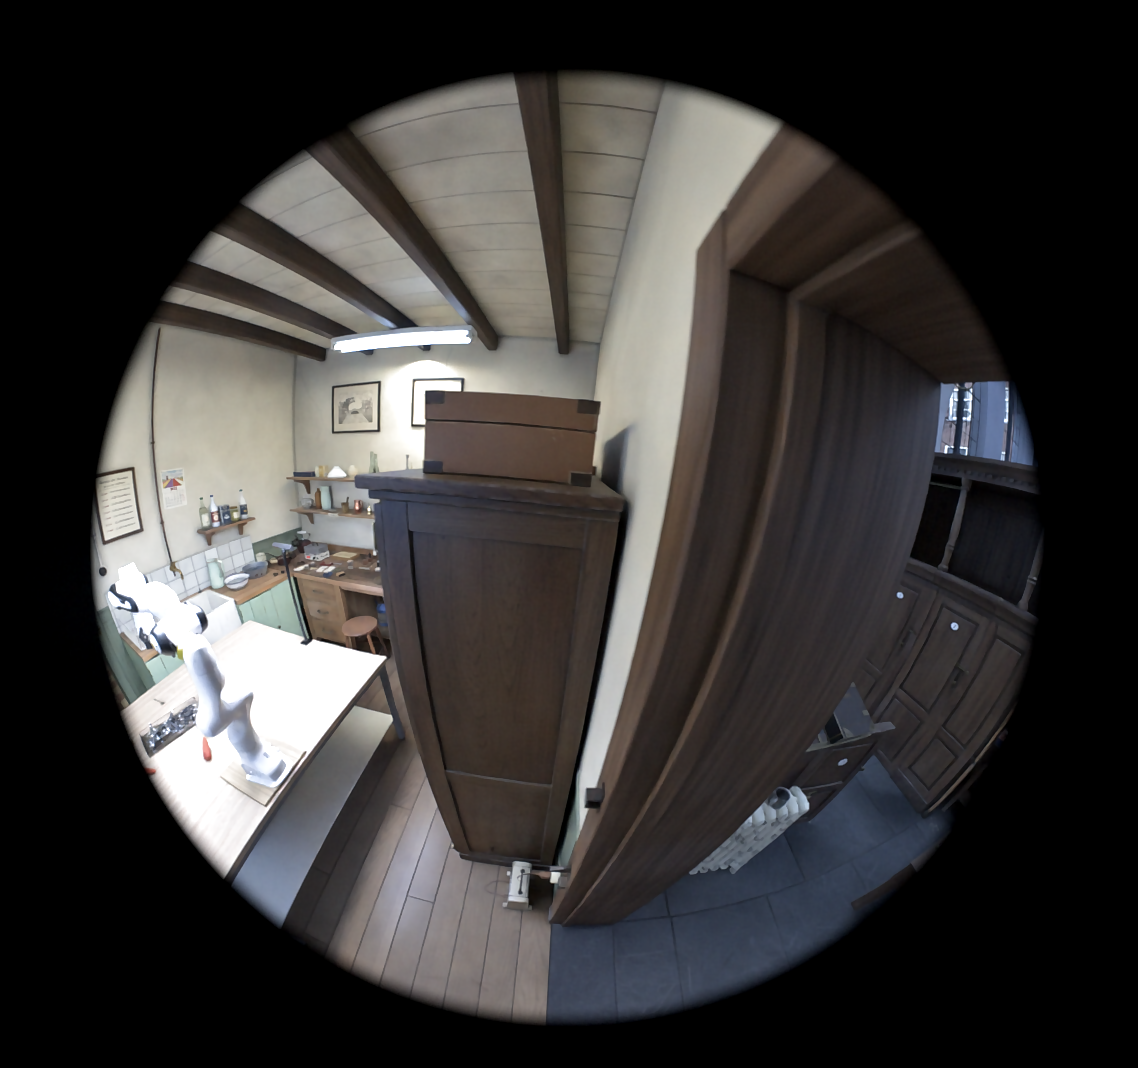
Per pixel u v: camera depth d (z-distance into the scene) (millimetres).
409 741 1700
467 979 485
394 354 2134
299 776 762
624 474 611
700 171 186
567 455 580
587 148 459
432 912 758
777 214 95
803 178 63
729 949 594
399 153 405
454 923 733
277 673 1160
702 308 212
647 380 461
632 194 640
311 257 772
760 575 229
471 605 586
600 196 670
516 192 664
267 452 2051
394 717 1613
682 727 305
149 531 980
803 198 74
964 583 1087
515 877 883
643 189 510
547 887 978
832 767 983
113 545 681
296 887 536
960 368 125
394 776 1428
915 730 1248
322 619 2240
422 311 1626
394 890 807
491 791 812
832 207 70
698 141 168
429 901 807
